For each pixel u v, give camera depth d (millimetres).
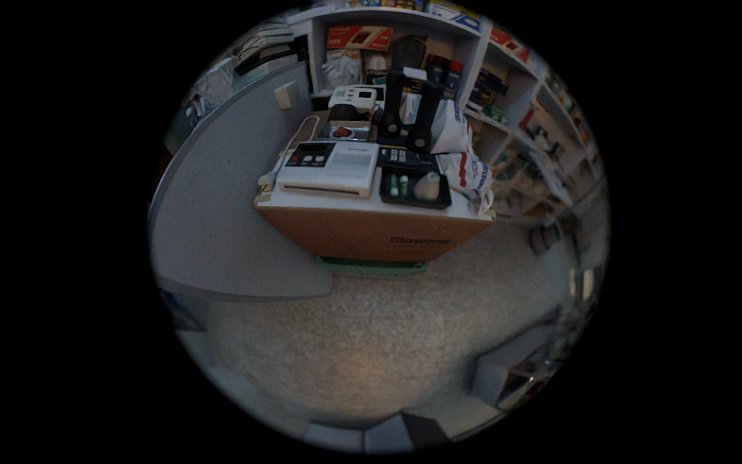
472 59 222
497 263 1179
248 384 396
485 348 815
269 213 275
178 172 54
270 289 328
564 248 1309
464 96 379
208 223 138
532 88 185
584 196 702
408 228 318
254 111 187
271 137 284
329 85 398
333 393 618
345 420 434
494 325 914
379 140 342
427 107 228
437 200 277
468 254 1208
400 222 292
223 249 175
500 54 158
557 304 875
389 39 248
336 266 632
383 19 174
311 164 254
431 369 770
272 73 169
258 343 720
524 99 271
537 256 1224
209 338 495
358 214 269
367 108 368
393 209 266
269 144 285
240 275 218
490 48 158
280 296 376
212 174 133
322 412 461
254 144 230
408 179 292
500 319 934
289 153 318
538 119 412
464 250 1222
